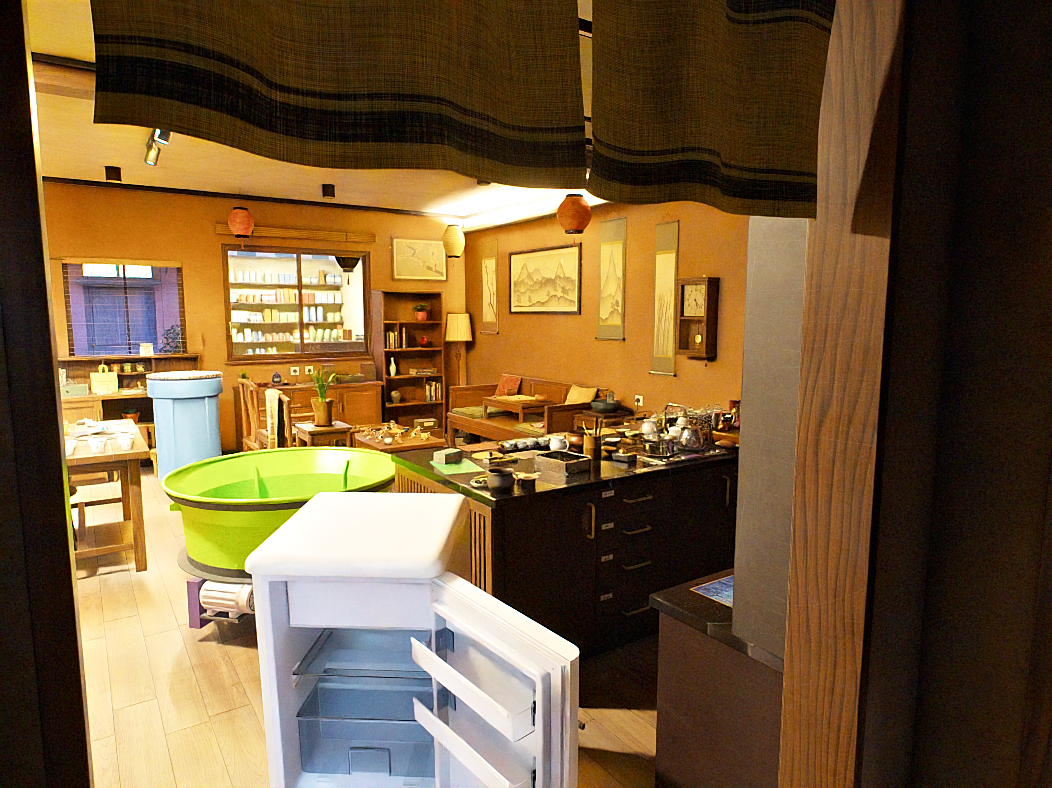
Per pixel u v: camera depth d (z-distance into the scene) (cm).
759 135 85.6
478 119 61.9
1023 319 90.6
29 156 37.2
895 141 86.3
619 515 292.6
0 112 36.4
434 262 823.5
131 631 324.9
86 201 621.6
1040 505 90.5
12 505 38.5
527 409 650.2
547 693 146.2
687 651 155.5
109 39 45.2
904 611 100.7
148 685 277.8
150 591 371.5
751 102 84.8
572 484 273.9
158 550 435.6
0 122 36.4
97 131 451.9
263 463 402.8
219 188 658.7
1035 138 88.1
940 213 94.3
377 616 199.5
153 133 449.7
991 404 94.5
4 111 36.4
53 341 42.2
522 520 263.4
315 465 411.2
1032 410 90.5
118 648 308.4
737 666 143.6
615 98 73.5
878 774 101.5
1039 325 89.1
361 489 321.7
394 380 809.5
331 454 413.5
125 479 494.5
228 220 655.4
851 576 95.4
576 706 145.8
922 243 92.4
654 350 579.2
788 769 106.5
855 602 95.2
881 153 87.8
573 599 282.7
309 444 434.2
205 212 677.8
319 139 56.5
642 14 73.4
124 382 652.5
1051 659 89.5
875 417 90.9
